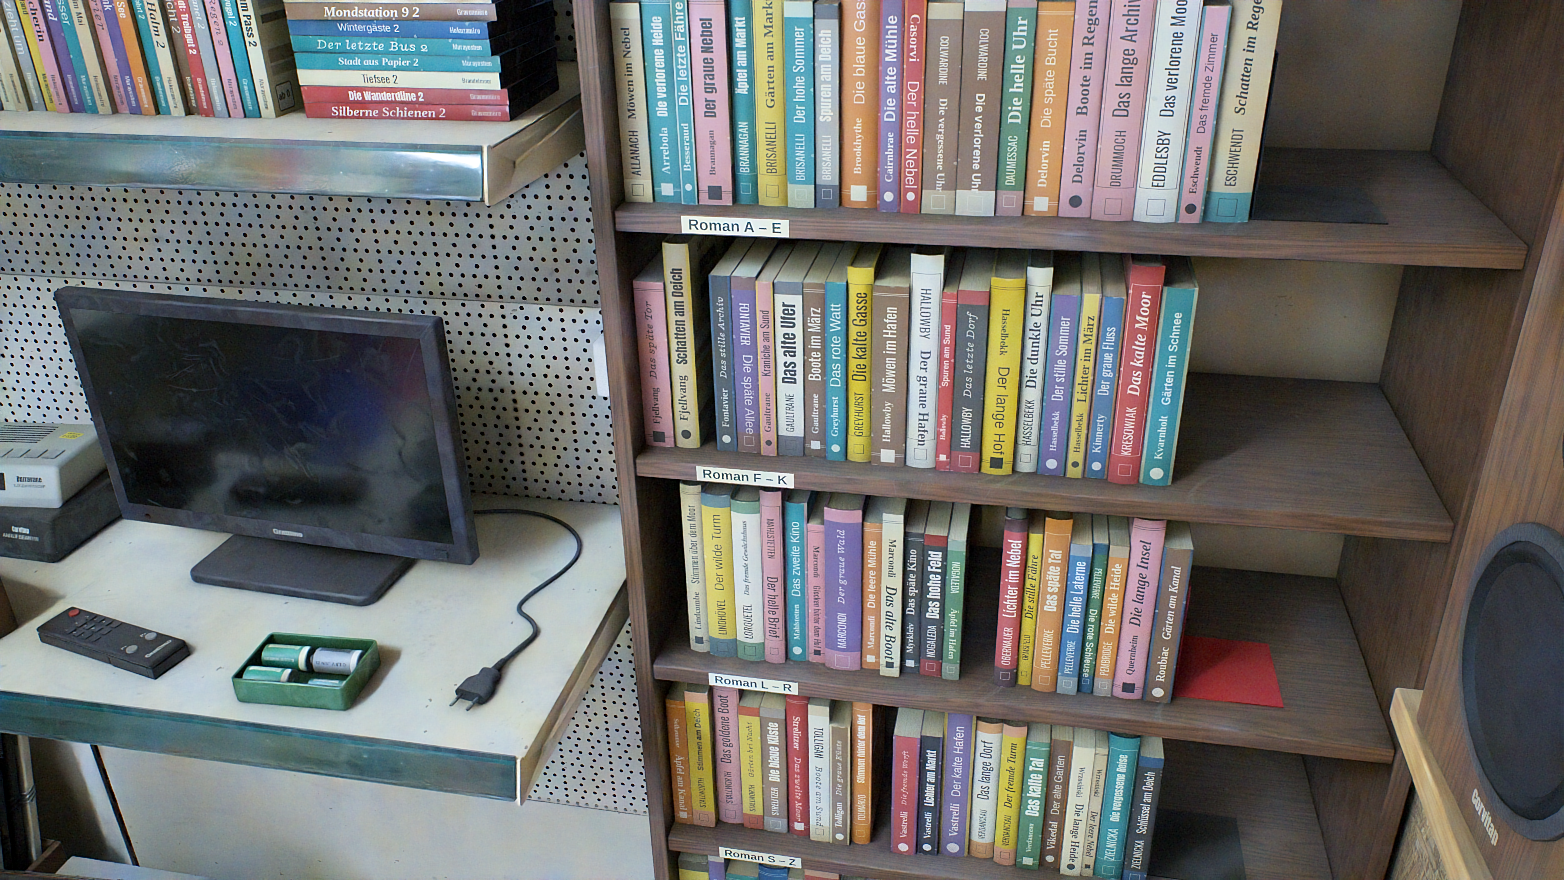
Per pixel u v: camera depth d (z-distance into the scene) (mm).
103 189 1513
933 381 1176
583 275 1432
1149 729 1269
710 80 1089
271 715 1212
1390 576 1279
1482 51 1125
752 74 1088
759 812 1482
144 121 1094
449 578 1422
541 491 1584
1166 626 1248
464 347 1510
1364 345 1357
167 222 1515
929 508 1305
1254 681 1316
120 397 1380
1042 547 1270
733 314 1190
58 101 1127
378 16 1040
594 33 1056
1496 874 510
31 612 1380
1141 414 1147
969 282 1142
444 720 1199
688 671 1360
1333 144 1270
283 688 1212
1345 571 1450
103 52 1102
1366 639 1347
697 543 1320
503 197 1018
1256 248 1028
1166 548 1209
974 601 1461
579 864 1886
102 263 1563
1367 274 1322
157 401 1368
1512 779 496
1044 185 1075
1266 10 979
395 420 1295
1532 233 982
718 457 1248
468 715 1205
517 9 1067
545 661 1279
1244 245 1029
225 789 1975
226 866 2064
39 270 1588
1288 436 1262
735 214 1112
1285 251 1024
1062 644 1280
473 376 1526
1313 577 1491
